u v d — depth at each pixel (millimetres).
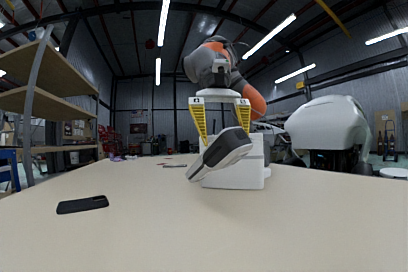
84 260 119
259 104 727
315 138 1016
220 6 3728
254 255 156
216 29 5678
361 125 733
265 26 5090
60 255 108
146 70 9290
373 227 104
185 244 196
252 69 9138
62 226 179
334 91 4495
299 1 3141
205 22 5329
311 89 5690
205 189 474
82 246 147
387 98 2223
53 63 680
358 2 1692
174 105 10151
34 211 185
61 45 2540
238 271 131
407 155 1546
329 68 4489
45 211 206
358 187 258
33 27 2042
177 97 10310
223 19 4874
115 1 2672
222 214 295
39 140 6224
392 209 104
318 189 335
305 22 4097
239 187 442
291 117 1378
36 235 119
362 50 2726
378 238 78
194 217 288
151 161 1198
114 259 141
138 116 9313
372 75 2636
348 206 198
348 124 737
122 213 289
